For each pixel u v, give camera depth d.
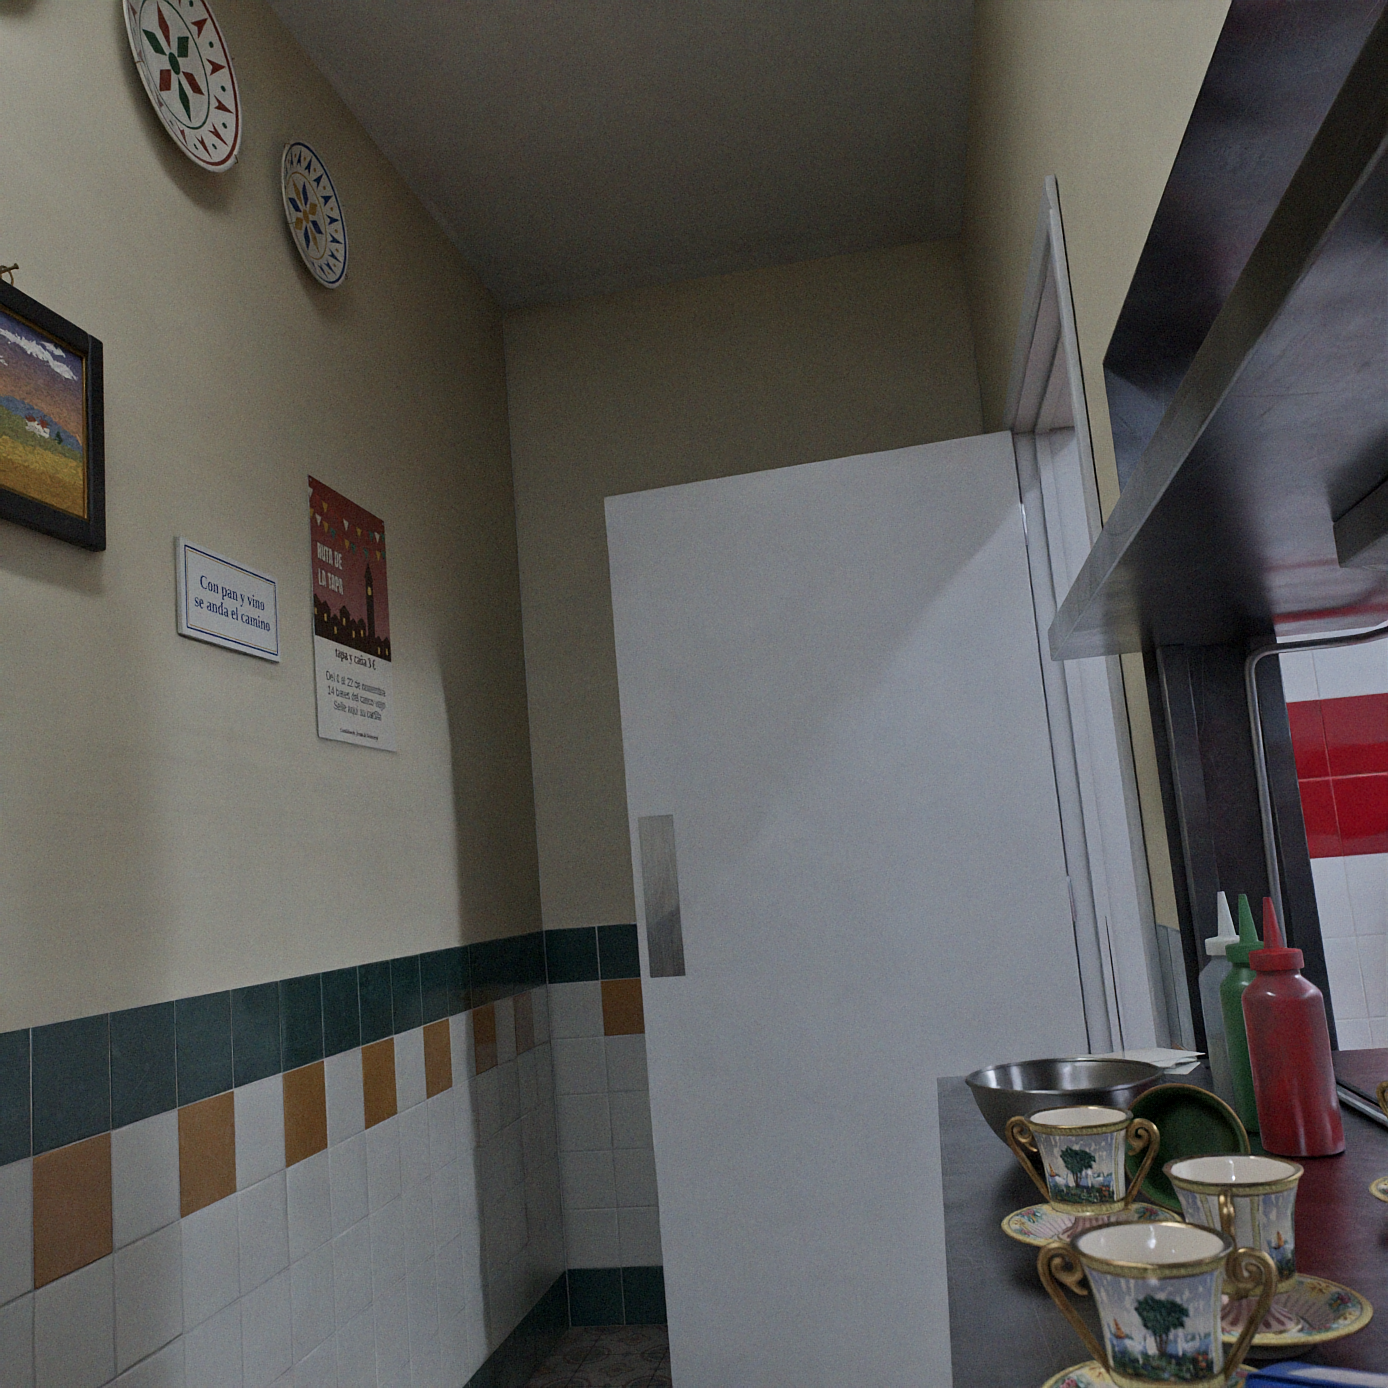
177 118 2.064
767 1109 2.705
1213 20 0.992
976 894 2.644
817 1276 2.639
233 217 2.247
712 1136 2.728
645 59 2.755
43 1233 1.510
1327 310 0.560
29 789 1.572
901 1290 2.593
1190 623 1.360
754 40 2.723
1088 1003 2.606
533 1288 3.174
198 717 1.963
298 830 2.239
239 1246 1.914
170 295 2.015
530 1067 3.335
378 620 2.668
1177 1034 1.603
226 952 1.969
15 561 1.592
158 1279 1.714
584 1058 3.512
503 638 3.511
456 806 3.015
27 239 1.683
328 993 2.278
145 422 1.908
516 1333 3.023
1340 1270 0.752
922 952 2.659
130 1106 1.695
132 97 1.968
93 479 1.723
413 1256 2.508
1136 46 1.256
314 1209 2.146
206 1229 1.834
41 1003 1.552
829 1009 2.695
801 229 3.547
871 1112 2.648
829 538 2.813
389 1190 2.435
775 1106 2.701
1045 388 2.510
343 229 2.635
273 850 2.145
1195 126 1.078
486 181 3.174
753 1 2.601
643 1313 3.400
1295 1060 1.020
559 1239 3.418
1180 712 1.488
